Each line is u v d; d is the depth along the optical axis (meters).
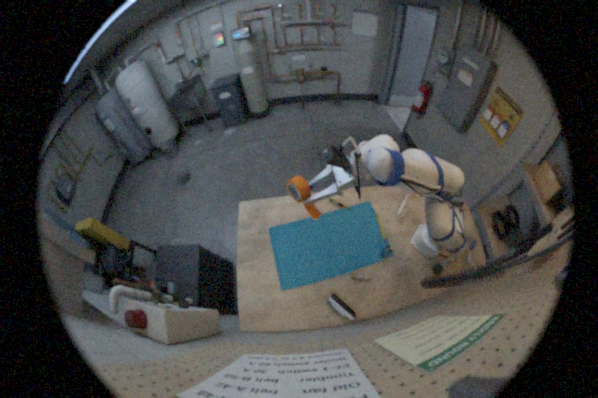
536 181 0.297
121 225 1.848
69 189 0.878
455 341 0.131
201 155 2.382
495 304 0.154
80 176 1.206
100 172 1.751
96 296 0.396
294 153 2.251
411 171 0.305
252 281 0.685
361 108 2.772
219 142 2.490
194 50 1.622
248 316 0.611
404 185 0.329
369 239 0.748
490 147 0.886
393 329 0.321
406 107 2.860
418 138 1.993
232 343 0.343
